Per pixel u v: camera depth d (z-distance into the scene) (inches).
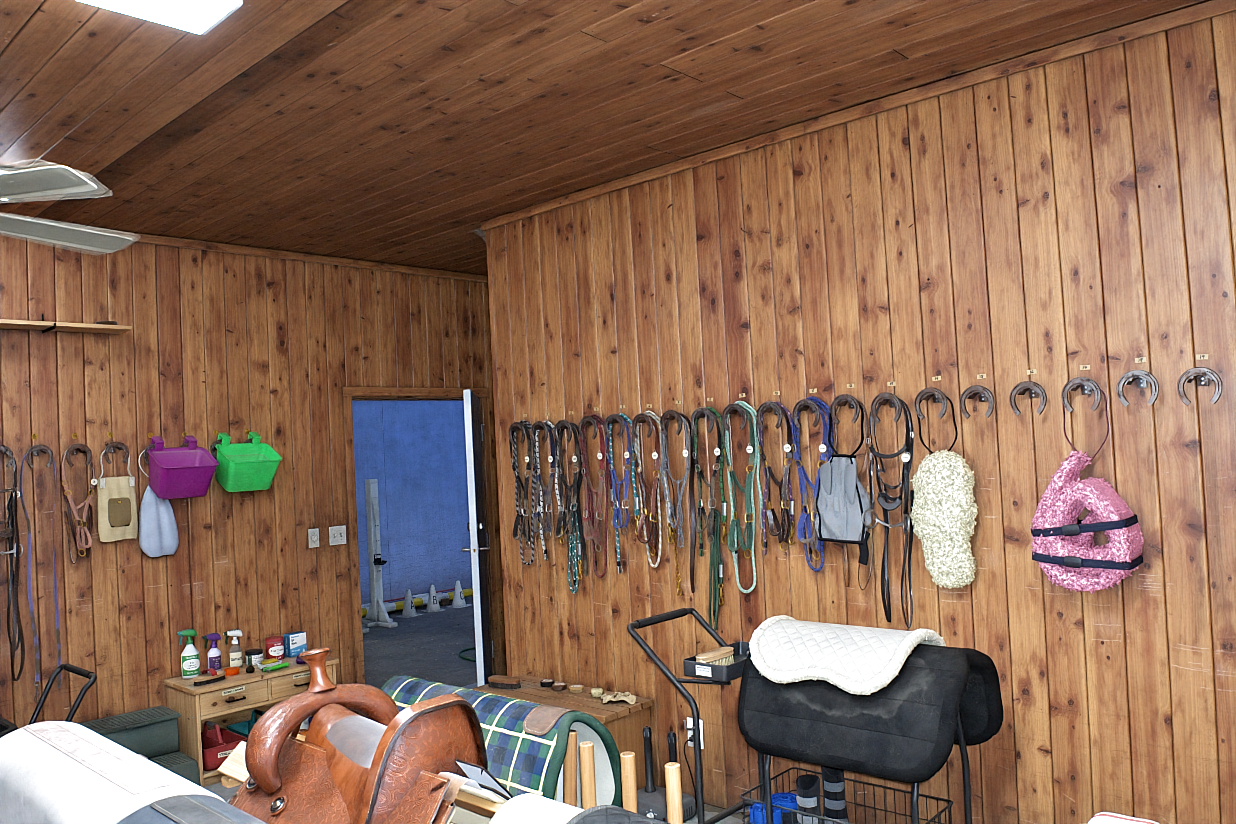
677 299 169.02
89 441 187.98
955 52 124.90
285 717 80.12
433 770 72.20
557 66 123.55
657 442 169.79
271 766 78.38
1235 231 110.35
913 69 130.34
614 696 172.84
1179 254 114.54
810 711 120.08
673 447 169.86
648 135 153.46
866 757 113.56
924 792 137.92
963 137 133.00
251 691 194.62
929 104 136.33
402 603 388.73
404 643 325.18
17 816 71.84
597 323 182.36
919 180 137.59
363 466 398.41
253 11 103.17
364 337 237.79
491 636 262.40
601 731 90.15
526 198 188.32
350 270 235.90
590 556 184.47
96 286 190.68
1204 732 113.00
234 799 82.24
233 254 213.19
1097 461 121.40
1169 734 115.66
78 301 187.92
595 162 167.15
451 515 431.21
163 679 195.80
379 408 406.07
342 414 231.80
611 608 180.78
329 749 78.38
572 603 187.85
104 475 189.73
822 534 147.78
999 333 129.94
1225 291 111.19
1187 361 114.12
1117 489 119.79
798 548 152.35
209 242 208.43
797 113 146.37
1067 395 121.46
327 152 153.13
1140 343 117.73
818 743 118.30
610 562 180.68
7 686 174.11
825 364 148.64
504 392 201.16
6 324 172.55
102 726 178.47
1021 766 128.25
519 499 195.77
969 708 121.03
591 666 184.44
